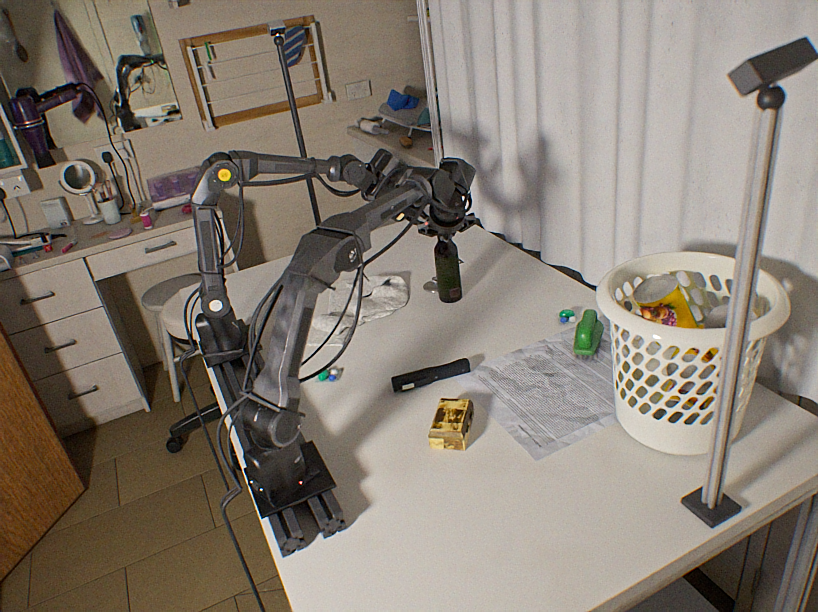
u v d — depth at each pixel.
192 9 2.573
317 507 0.978
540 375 1.258
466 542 0.932
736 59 0.991
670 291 1.008
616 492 0.974
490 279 1.642
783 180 0.982
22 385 2.095
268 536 0.992
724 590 1.577
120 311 2.941
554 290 1.547
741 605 1.531
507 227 1.803
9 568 2.056
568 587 0.844
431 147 2.543
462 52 1.766
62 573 2.034
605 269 1.502
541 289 1.560
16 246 2.492
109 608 1.892
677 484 0.971
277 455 0.975
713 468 0.883
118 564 2.038
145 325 3.020
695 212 1.162
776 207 1.006
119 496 2.318
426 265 1.766
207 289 1.326
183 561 2.014
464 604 0.843
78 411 2.602
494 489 1.014
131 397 2.680
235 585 1.908
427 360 1.359
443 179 1.159
